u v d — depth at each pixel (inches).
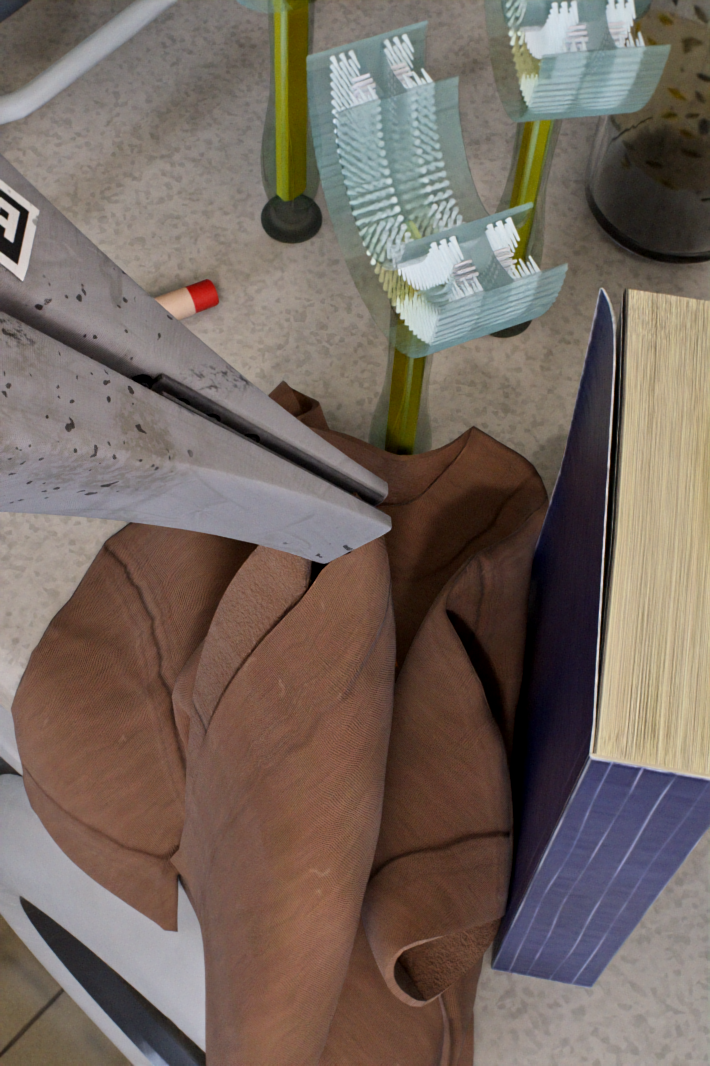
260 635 15.42
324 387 22.19
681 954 18.95
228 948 16.91
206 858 17.71
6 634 20.43
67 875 29.79
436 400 22.16
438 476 19.90
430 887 16.77
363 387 22.21
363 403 22.10
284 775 15.63
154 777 19.45
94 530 21.11
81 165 23.71
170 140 23.97
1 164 11.82
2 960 53.75
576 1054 18.42
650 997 18.73
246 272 22.98
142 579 20.31
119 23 21.09
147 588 20.19
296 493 13.21
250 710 15.79
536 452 21.85
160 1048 41.01
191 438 12.36
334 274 23.02
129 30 21.16
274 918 16.11
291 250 23.18
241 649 15.72
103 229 23.23
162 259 23.03
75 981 40.01
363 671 15.03
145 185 23.59
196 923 28.21
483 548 19.84
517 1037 18.48
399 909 16.60
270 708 15.53
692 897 19.25
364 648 14.89
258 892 16.23
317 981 16.53
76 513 12.44
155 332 12.50
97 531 21.11
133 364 12.34
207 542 19.99
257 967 16.42
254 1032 16.56
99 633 20.20
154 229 23.26
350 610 14.69
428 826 17.02
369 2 25.28
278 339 22.51
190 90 24.40
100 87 24.36
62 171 23.65
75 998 40.71
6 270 11.45
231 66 24.63
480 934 17.74
